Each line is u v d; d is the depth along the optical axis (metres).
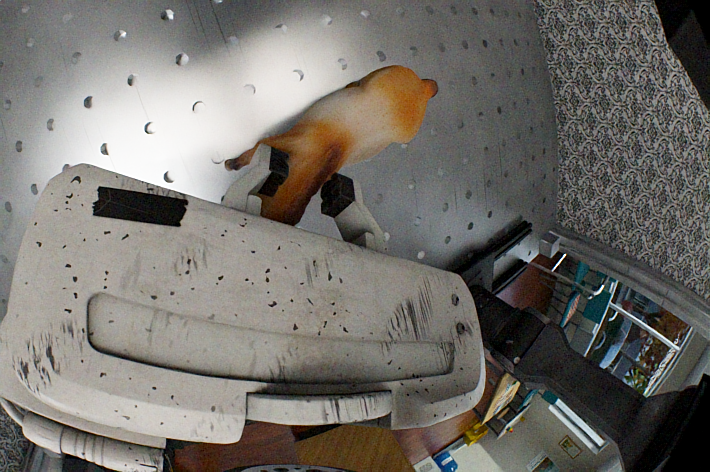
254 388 0.067
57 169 0.229
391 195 0.313
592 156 0.295
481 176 0.339
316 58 0.255
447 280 0.125
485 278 0.363
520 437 2.402
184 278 0.074
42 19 0.178
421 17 0.261
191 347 0.068
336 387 0.076
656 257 0.161
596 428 0.082
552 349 0.192
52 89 0.206
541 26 0.290
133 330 0.063
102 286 0.063
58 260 0.060
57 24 0.186
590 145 0.293
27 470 0.220
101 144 0.234
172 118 0.244
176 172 0.258
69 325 0.054
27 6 0.169
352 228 0.139
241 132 0.261
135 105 0.232
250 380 0.070
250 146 0.266
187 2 0.214
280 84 0.256
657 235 0.159
